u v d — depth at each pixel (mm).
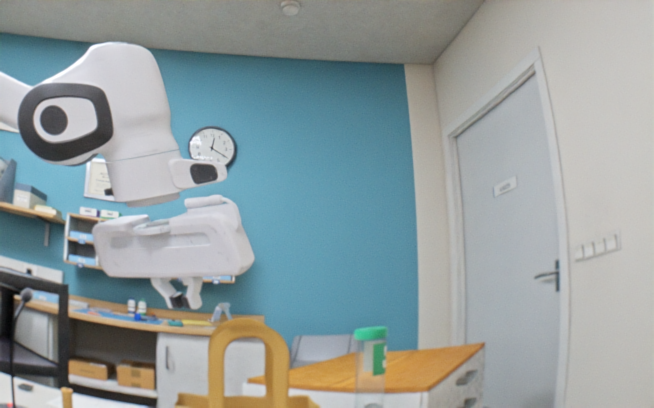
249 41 3094
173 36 3057
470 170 2683
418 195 2848
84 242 2250
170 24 2938
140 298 2315
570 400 1101
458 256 2518
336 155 2950
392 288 2500
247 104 3068
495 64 2510
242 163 2857
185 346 1811
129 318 1973
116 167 498
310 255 2587
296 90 3159
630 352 937
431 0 2700
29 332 1694
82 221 2503
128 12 2833
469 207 2602
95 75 516
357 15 2834
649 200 1172
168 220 516
